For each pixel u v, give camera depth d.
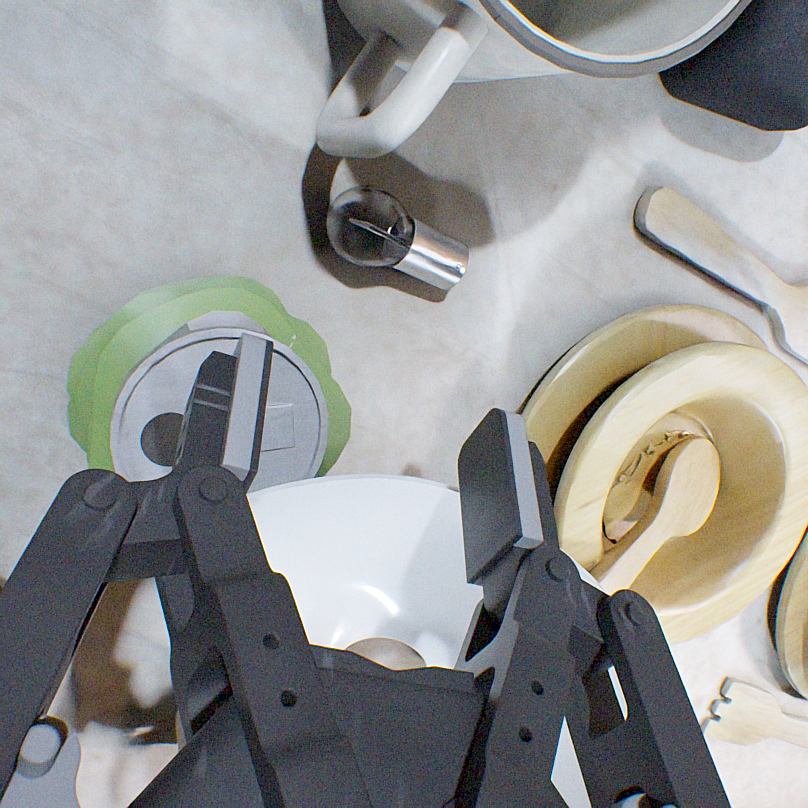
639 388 0.256
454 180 0.249
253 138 0.224
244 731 0.117
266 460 0.207
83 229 0.214
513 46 0.169
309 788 0.109
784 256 0.308
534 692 0.140
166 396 0.193
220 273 0.231
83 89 0.205
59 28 0.199
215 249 0.228
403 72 0.234
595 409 0.280
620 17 0.208
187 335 0.189
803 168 0.299
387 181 0.241
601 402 0.280
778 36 0.233
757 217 0.298
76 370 0.207
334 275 0.244
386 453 0.268
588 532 0.265
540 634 0.151
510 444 0.182
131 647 0.253
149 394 0.191
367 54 0.208
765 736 0.380
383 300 0.252
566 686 0.140
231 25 0.213
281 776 0.108
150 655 0.257
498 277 0.265
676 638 0.296
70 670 0.248
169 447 0.196
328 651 0.133
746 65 0.238
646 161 0.273
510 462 0.179
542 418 0.272
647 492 0.298
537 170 0.259
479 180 0.252
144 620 0.253
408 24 0.193
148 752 0.266
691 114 0.274
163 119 0.214
